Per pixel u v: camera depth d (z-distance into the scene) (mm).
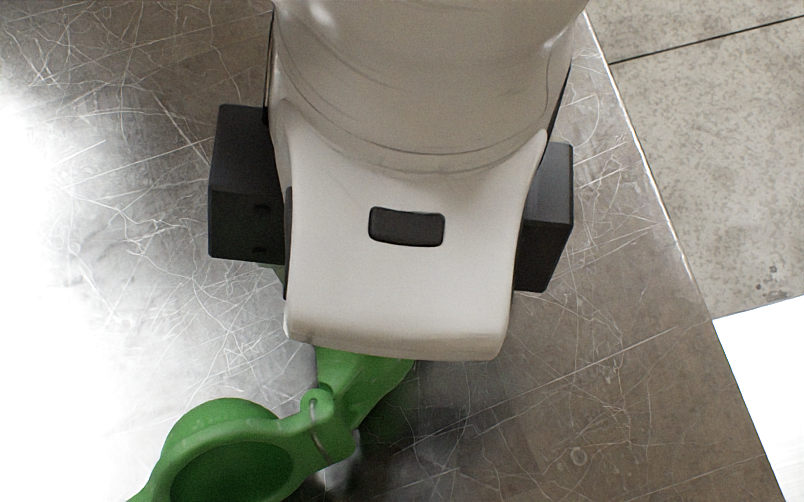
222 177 462
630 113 1610
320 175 397
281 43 397
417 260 394
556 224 468
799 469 1352
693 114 1609
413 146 386
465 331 392
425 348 395
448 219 397
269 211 467
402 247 394
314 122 398
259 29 645
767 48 1646
